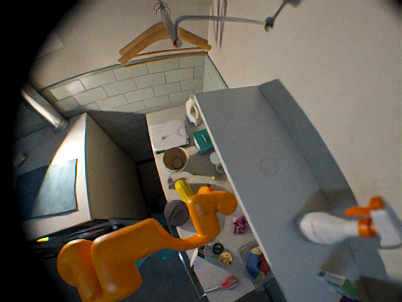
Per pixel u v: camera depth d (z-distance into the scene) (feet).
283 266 0.941
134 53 1.530
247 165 1.206
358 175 0.921
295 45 1.015
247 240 2.800
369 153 0.808
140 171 5.490
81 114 2.312
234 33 1.657
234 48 1.792
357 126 0.834
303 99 1.170
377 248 0.852
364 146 0.829
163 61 2.465
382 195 0.779
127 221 3.036
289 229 1.069
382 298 0.798
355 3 0.518
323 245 1.073
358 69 0.695
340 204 1.129
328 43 0.784
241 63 1.785
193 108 3.177
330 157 1.112
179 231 2.568
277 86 1.387
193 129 3.524
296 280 0.912
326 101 0.984
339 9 0.610
